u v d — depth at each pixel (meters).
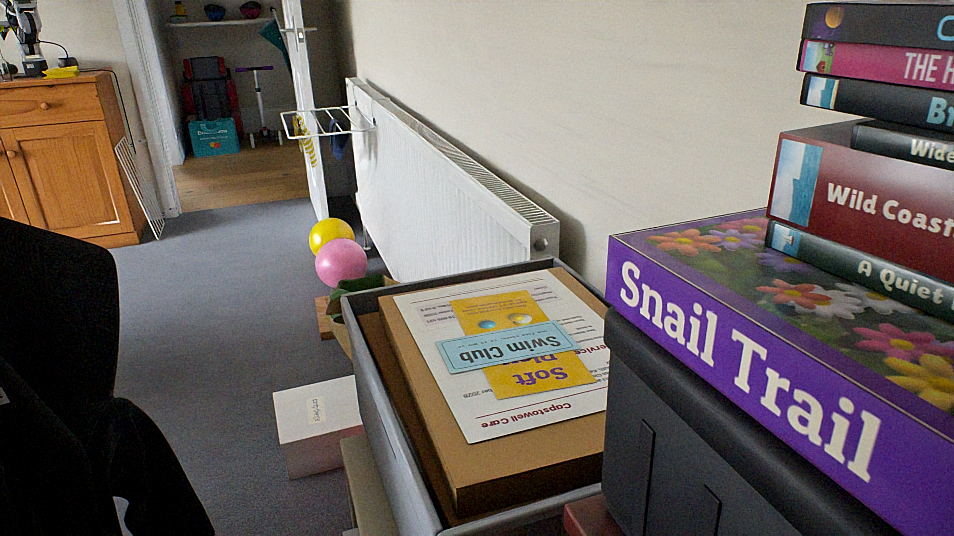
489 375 0.620
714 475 0.274
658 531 0.330
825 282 0.264
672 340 0.285
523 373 0.621
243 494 1.607
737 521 0.264
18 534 0.822
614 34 0.834
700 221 0.335
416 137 1.628
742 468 0.250
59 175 3.021
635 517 0.348
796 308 0.244
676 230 0.324
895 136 0.231
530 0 1.060
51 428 0.848
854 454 0.203
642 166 0.822
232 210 3.723
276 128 5.838
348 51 3.119
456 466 0.507
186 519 1.224
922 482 0.182
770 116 0.602
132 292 2.736
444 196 1.458
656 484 0.324
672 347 0.286
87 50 3.219
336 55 3.582
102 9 3.172
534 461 0.509
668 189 0.776
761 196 0.630
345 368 2.123
